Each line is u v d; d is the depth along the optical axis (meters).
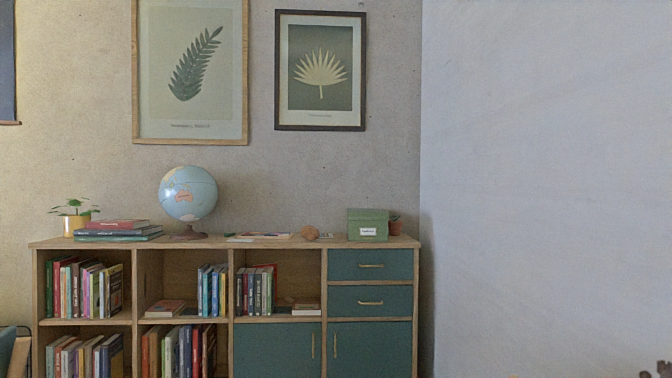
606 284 0.799
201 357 1.929
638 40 0.724
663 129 0.671
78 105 2.068
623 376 0.754
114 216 2.095
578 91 0.887
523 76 1.120
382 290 1.851
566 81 0.930
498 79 1.271
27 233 2.068
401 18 2.167
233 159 2.128
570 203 0.912
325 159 2.160
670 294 0.656
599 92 0.822
